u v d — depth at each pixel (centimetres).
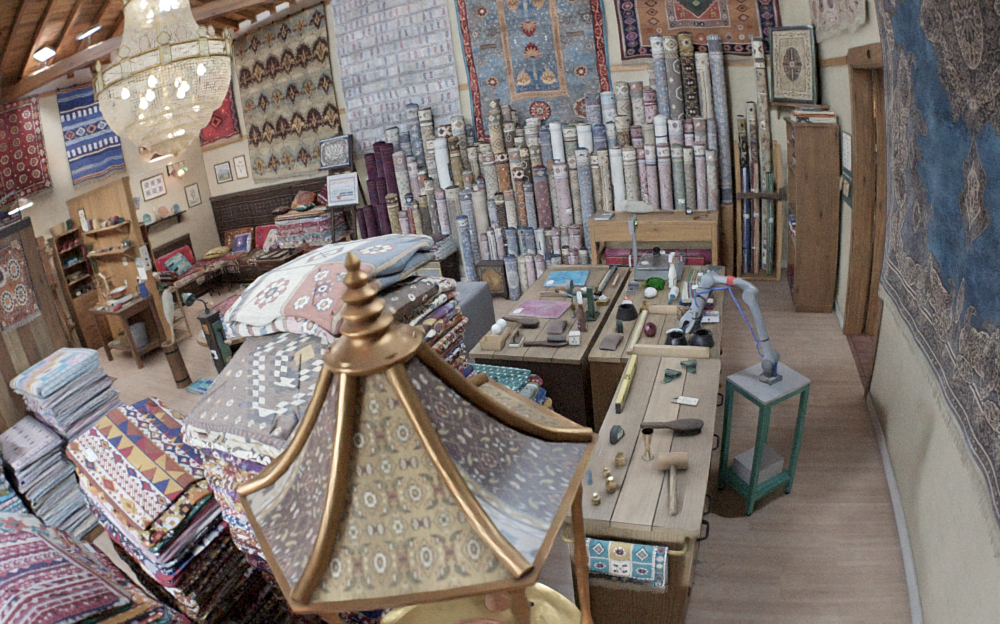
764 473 263.3
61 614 75.7
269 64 719.6
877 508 241.3
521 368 308.9
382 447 83.0
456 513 80.4
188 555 178.0
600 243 563.3
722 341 451.5
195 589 175.5
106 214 557.3
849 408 330.3
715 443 328.1
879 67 278.5
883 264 294.2
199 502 191.1
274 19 692.2
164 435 210.2
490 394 120.9
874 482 260.1
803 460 294.5
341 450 80.8
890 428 269.8
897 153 244.6
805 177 429.6
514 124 601.9
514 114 615.8
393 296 185.4
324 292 164.1
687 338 291.4
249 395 154.1
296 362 160.9
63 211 595.8
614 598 189.2
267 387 154.8
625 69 566.2
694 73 504.5
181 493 189.3
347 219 755.6
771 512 262.1
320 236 736.5
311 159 764.3
